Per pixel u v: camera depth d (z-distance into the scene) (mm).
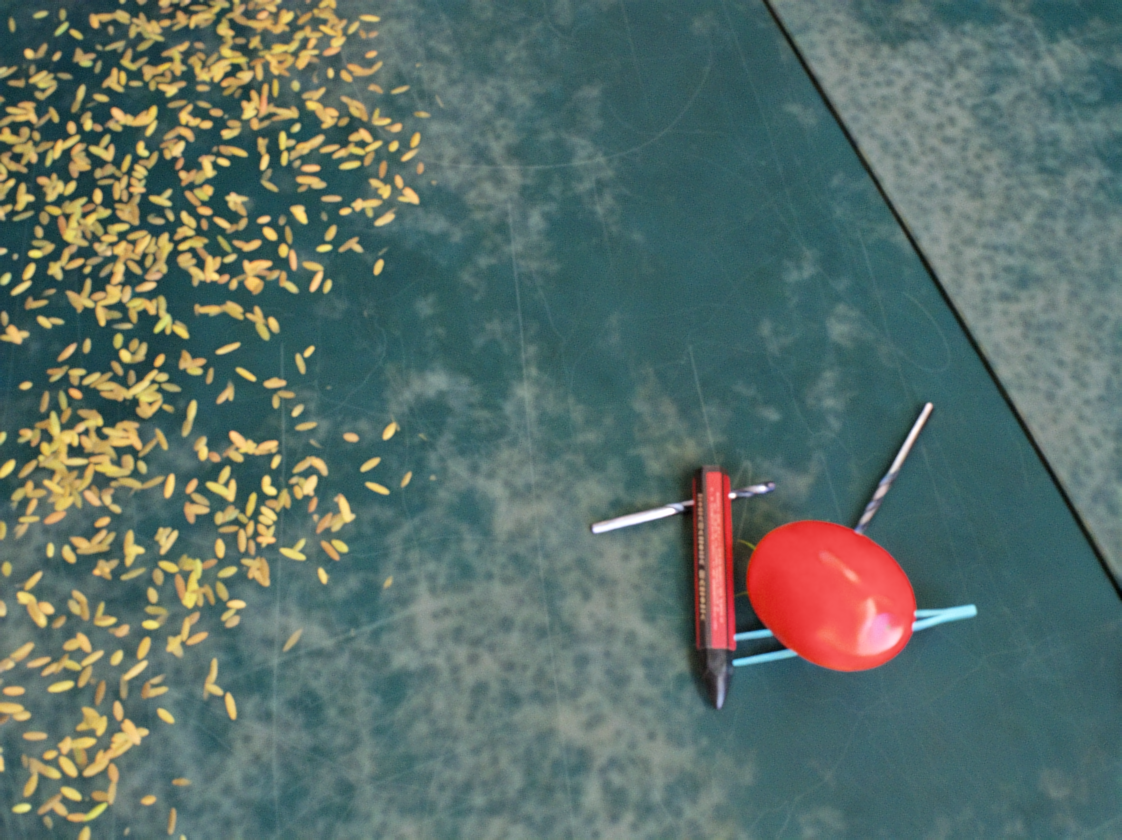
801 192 549
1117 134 569
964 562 474
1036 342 518
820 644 400
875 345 515
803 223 541
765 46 585
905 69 582
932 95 575
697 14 593
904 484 488
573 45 583
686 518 479
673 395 503
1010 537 479
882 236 539
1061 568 474
